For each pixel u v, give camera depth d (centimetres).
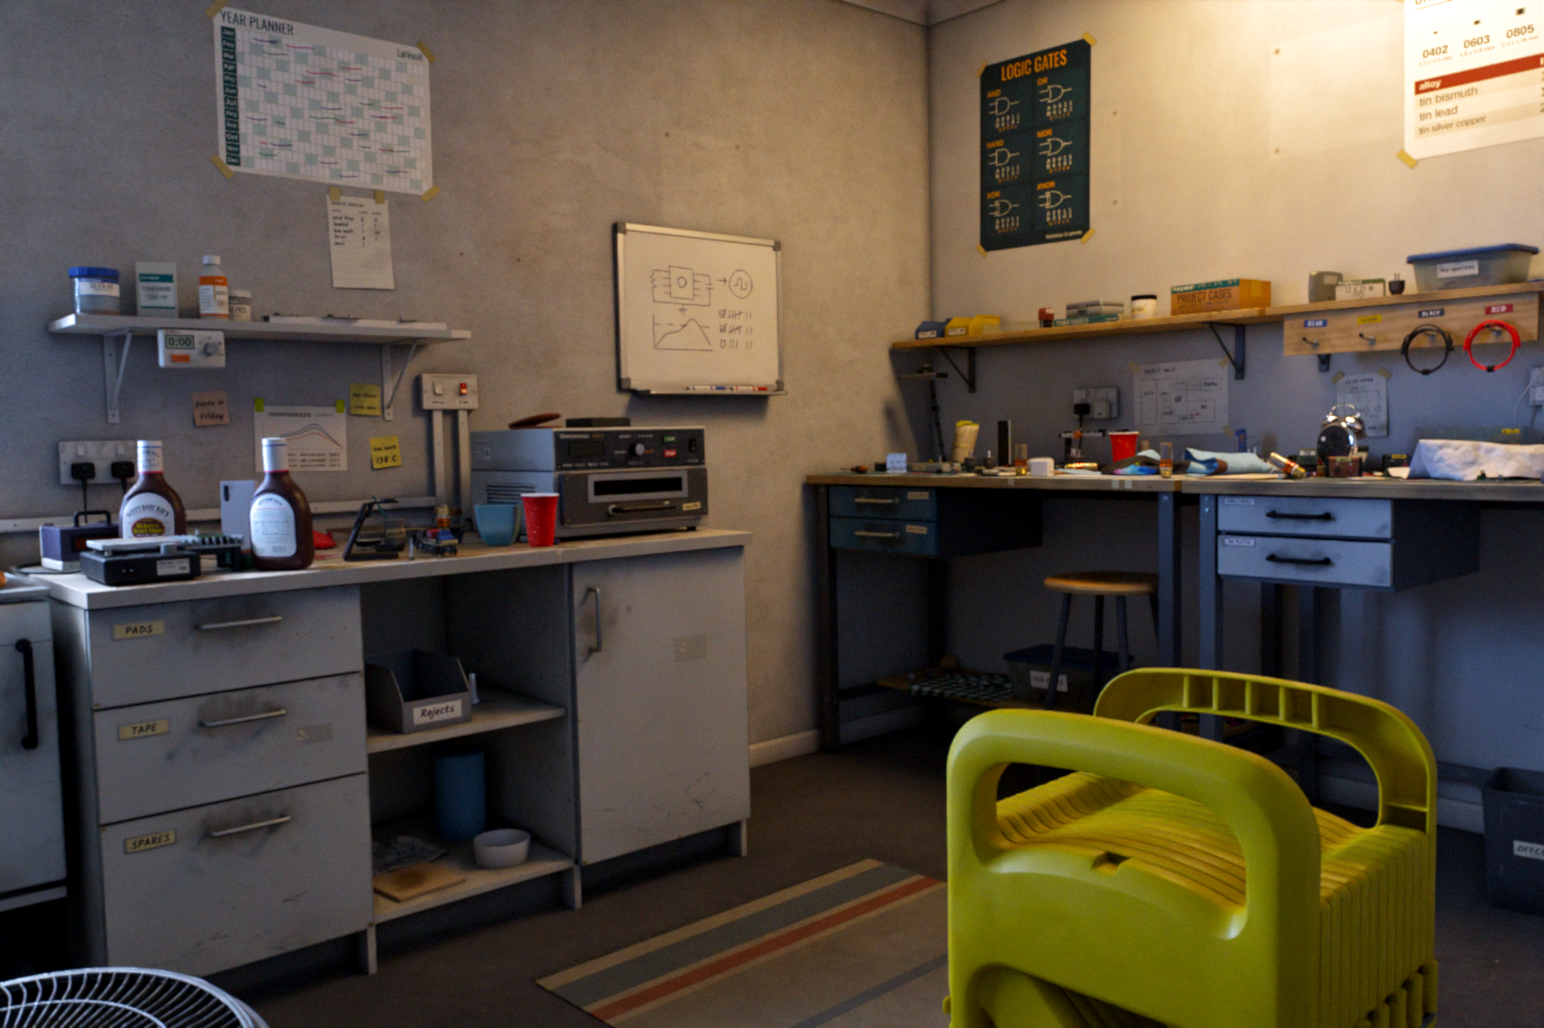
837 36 390.7
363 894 232.0
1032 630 400.4
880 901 265.6
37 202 246.7
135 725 204.7
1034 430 395.1
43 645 204.2
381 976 234.6
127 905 205.0
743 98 366.2
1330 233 321.8
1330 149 320.5
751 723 376.9
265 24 274.6
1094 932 87.6
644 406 346.4
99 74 253.3
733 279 364.5
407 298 299.0
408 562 234.6
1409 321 288.3
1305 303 327.7
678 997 222.3
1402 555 262.1
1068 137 379.2
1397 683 315.9
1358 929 83.6
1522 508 285.9
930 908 261.1
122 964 204.8
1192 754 82.2
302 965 231.7
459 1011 219.5
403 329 275.2
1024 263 394.2
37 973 221.7
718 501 365.3
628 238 339.4
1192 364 352.8
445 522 267.7
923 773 365.4
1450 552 279.6
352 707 229.3
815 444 390.6
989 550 367.4
